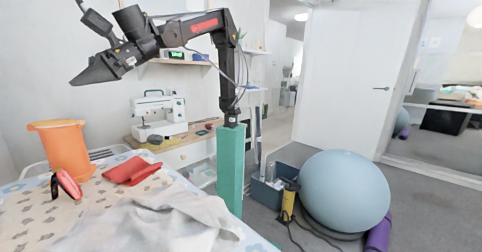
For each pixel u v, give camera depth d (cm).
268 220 146.2
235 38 65.9
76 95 94.3
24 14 76.2
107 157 59.3
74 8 86.2
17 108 81.1
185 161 111.1
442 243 129.5
